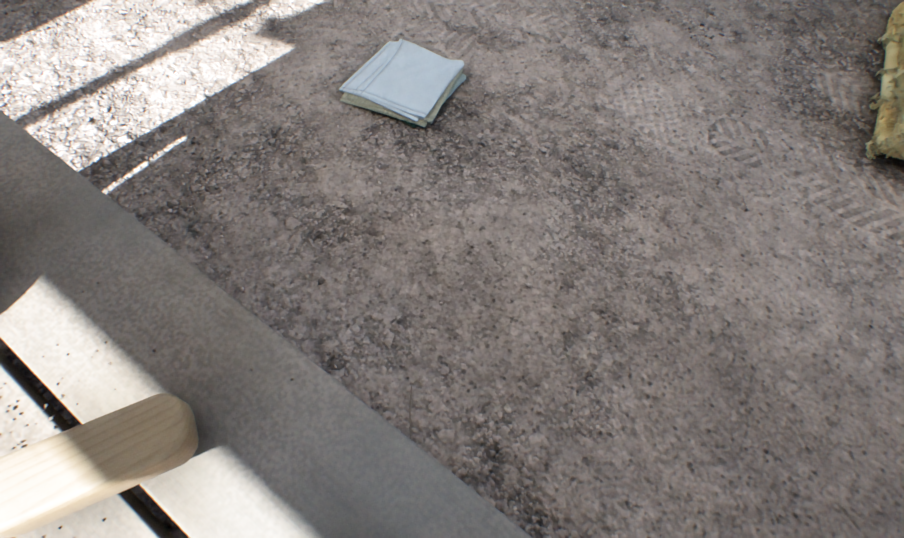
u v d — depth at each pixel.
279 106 0.710
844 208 0.633
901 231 0.616
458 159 0.664
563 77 0.755
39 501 0.224
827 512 0.451
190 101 0.711
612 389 0.506
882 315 0.555
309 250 0.585
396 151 0.669
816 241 0.606
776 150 0.683
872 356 0.530
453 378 0.508
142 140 0.670
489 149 0.674
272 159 0.657
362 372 0.510
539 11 0.840
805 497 0.457
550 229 0.608
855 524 0.446
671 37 0.812
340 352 0.520
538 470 0.464
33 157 0.375
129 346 0.299
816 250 0.599
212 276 0.564
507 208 0.623
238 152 0.663
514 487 0.456
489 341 0.530
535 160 0.666
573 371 0.515
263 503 0.256
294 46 0.780
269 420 0.278
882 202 0.639
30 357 0.294
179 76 0.739
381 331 0.534
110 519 0.251
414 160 0.661
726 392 0.506
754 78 0.762
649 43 0.802
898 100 0.673
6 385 0.286
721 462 0.471
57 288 0.318
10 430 0.273
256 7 0.832
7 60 0.750
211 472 0.263
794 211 0.630
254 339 0.303
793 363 0.524
